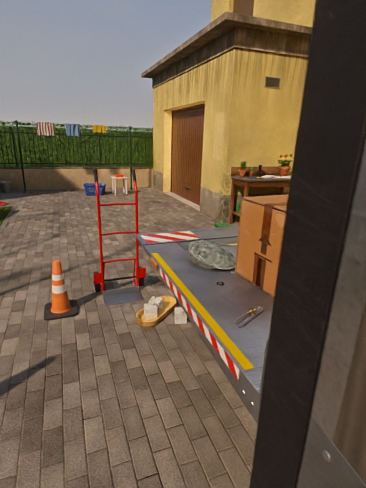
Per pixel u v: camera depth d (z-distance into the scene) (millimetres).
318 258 309
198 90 6158
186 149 7606
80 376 1973
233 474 1427
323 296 305
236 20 4523
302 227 330
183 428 1642
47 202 7036
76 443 1547
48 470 1419
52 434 1590
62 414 1704
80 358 2130
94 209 6503
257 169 5595
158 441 1568
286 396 379
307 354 334
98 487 1357
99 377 1968
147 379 1962
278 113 5430
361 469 272
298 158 331
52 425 1639
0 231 4830
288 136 5640
